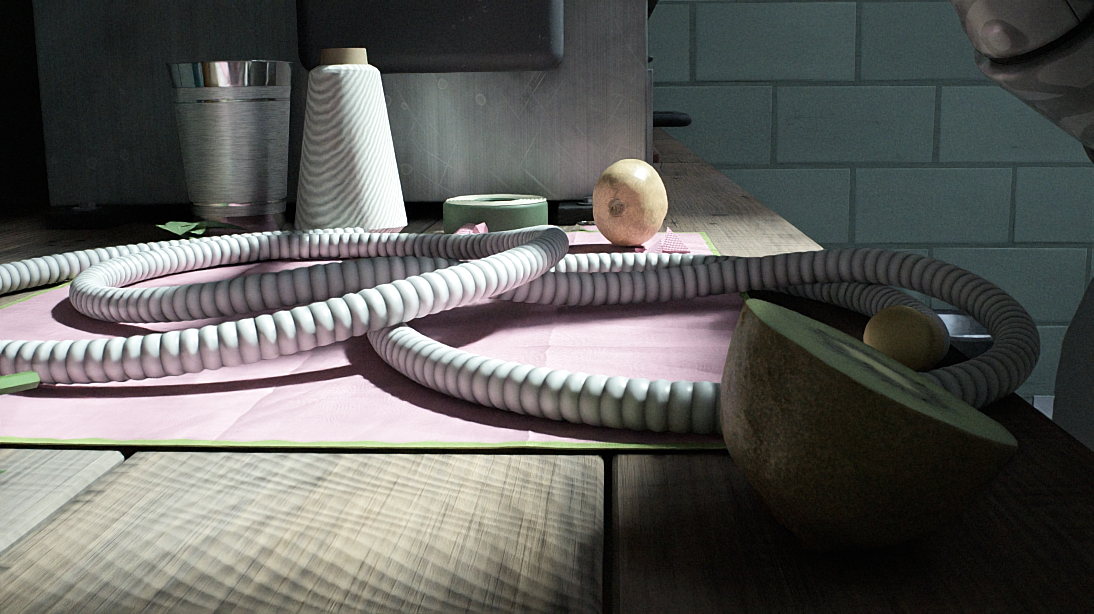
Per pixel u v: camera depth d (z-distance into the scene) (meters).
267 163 0.650
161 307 0.391
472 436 0.276
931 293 0.384
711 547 0.211
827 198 2.701
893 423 0.181
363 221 0.602
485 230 0.635
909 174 2.677
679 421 0.268
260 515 0.229
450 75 0.736
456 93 0.738
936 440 0.181
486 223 0.636
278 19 0.735
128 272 0.491
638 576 0.199
